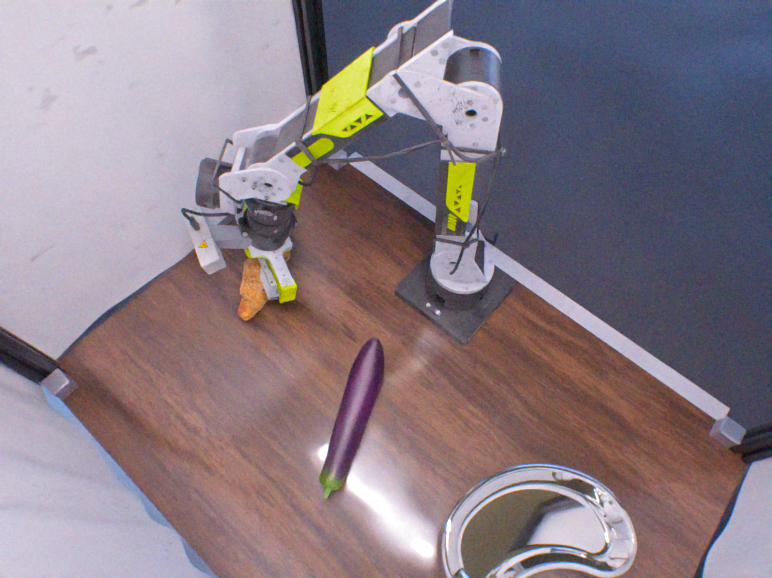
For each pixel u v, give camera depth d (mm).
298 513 660
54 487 471
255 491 671
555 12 2623
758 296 1864
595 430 722
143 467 680
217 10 614
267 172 554
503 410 732
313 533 649
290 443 701
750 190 2101
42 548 358
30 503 409
